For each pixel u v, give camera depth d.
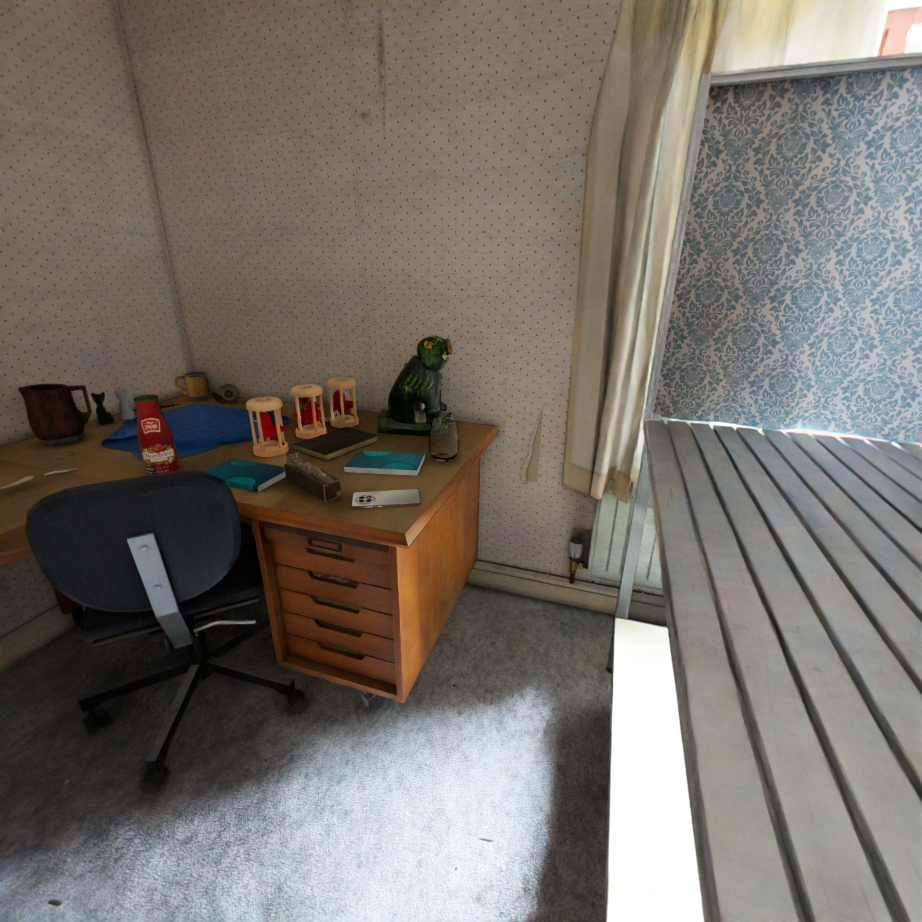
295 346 1.866
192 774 1.231
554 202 1.402
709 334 1.168
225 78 1.578
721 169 1.052
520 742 1.325
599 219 1.286
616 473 1.553
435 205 1.511
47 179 1.483
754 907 0.292
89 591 0.958
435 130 1.434
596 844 1.091
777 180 1.021
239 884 1.013
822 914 0.289
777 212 1.043
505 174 1.416
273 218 1.702
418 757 1.281
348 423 1.649
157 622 1.177
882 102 0.929
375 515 1.064
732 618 0.537
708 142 1.038
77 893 0.995
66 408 1.442
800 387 1.147
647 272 1.287
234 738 1.327
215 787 1.201
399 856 1.064
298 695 1.408
